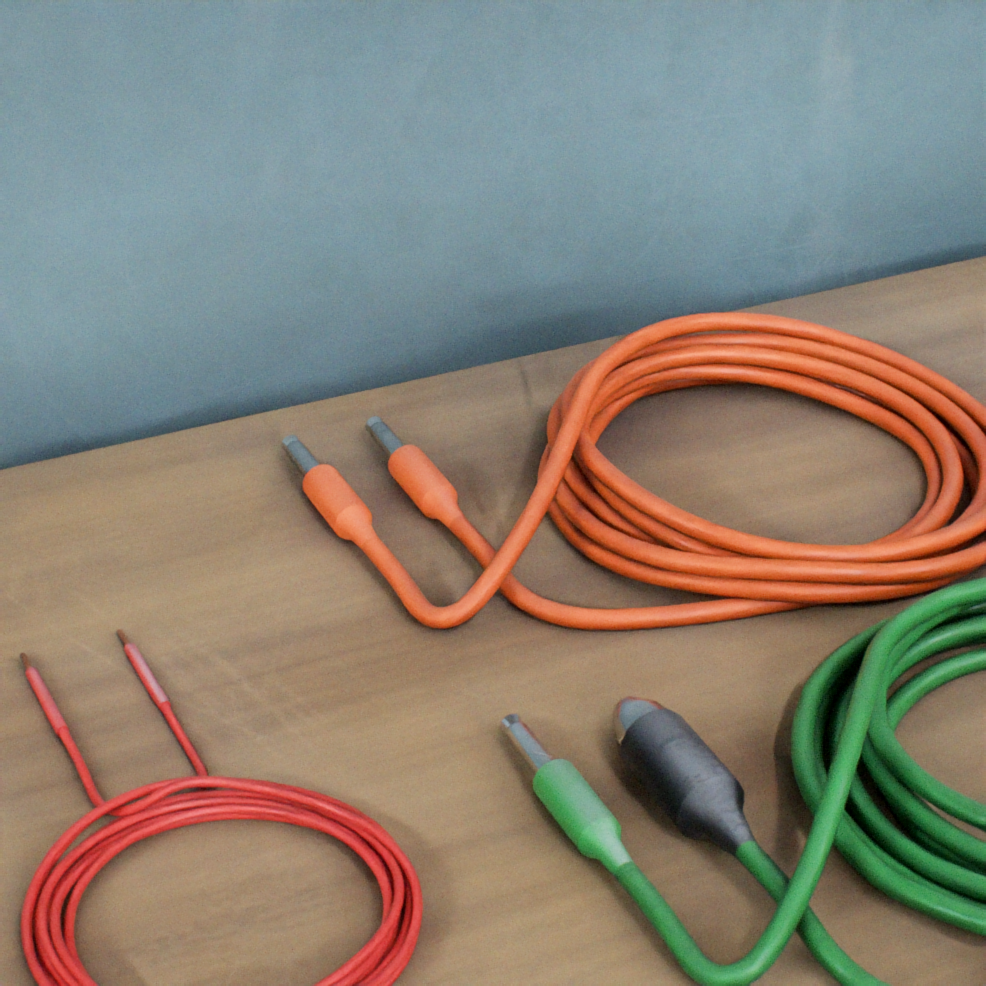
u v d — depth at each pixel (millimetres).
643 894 576
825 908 584
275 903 585
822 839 573
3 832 608
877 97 861
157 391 793
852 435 778
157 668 668
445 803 618
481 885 591
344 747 638
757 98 839
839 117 858
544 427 782
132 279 770
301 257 792
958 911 568
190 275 778
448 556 717
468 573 709
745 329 796
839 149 865
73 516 735
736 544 688
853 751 589
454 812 615
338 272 801
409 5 765
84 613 691
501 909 584
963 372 814
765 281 879
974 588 664
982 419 766
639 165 831
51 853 588
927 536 695
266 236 783
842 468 761
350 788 623
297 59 757
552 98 804
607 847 590
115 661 671
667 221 848
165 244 769
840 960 556
